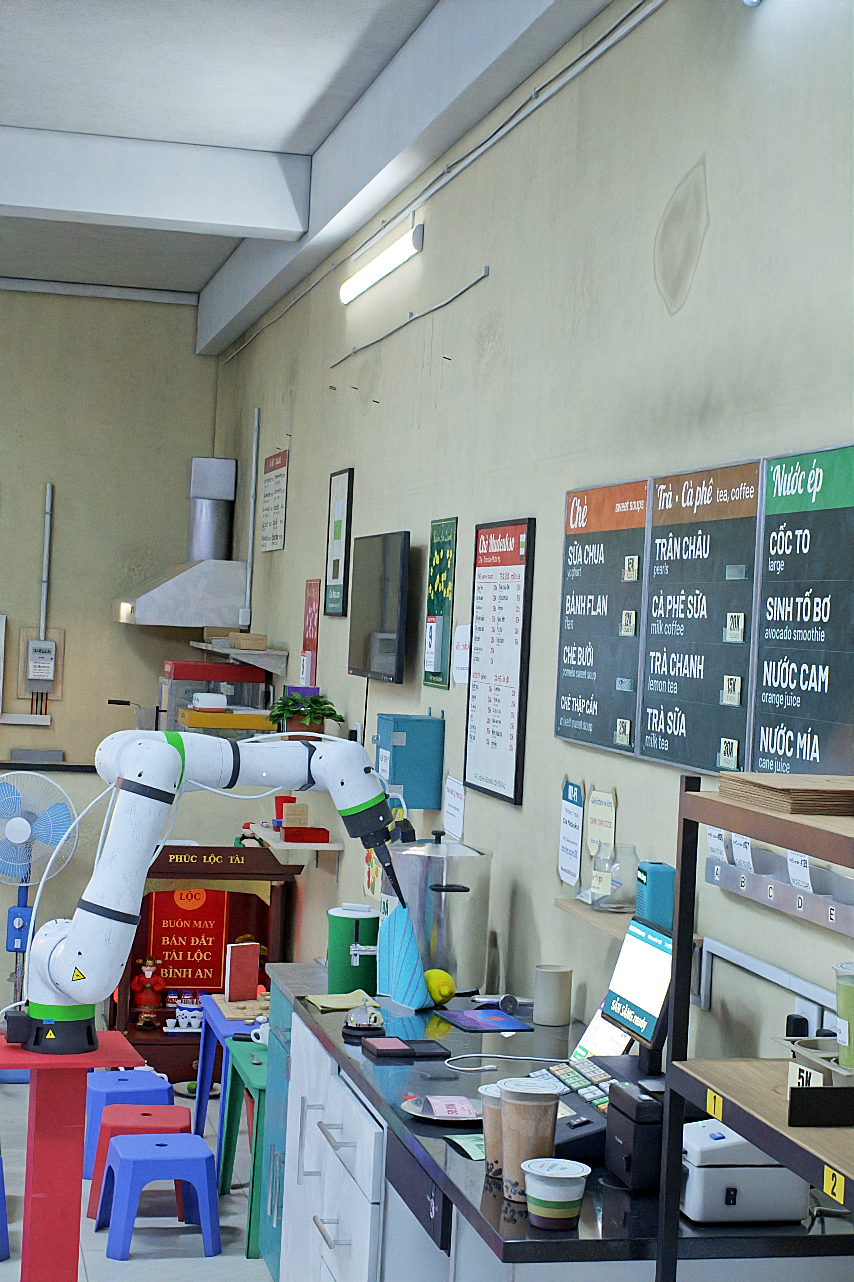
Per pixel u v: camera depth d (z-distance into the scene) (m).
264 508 8.978
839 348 3.186
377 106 6.288
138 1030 7.577
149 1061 7.449
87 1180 6.198
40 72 6.464
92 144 7.283
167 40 6.028
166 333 10.843
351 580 6.992
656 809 3.906
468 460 5.467
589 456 4.421
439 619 5.647
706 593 3.647
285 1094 5.104
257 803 7.971
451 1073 3.735
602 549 4.243
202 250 9.544
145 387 10.825
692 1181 2.858
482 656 5.170
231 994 6.599
